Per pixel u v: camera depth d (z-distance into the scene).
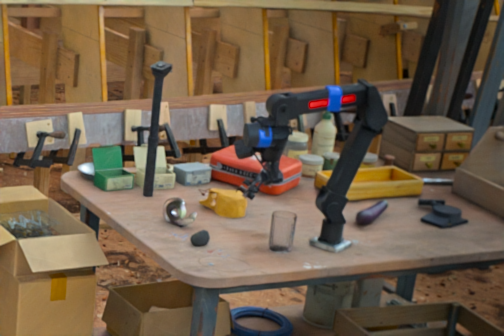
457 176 3.719
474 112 4.875
